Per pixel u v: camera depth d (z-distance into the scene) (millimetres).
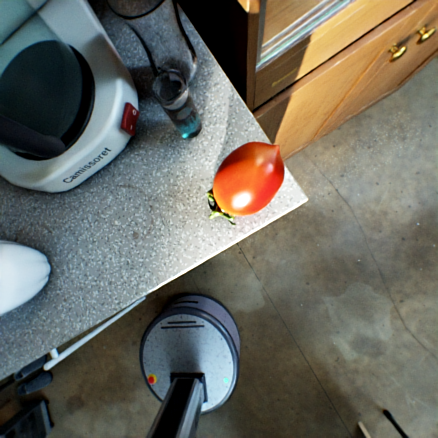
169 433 611
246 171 126
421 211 938
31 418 1270
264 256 1063
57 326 225
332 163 1017
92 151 184
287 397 1016
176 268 201
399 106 971
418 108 956
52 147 133
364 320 965
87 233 222
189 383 805
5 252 180
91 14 188
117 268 214
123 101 182
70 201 228
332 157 1019
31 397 1301
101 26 208
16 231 240
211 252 195
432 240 926
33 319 231
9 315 238
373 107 992
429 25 467
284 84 378
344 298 985
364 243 977
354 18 314
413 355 923
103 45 180
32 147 121
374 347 953
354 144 1002
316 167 1031
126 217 214
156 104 212
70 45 183
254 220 189
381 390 941
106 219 218
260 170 124
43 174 187
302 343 1012
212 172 198
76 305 221
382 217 967
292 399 1011
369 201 980
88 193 224
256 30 237
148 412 1150
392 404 931
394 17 365
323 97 518
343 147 1011
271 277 1052
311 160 1037
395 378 933
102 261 217
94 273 219
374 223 972
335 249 1000
